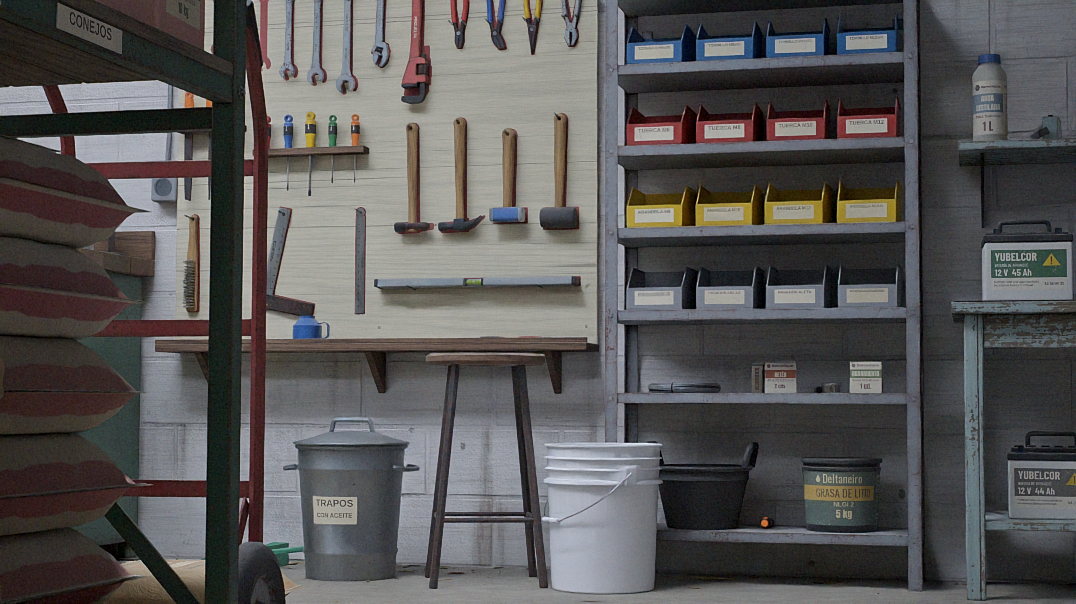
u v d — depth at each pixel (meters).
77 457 2.522
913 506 4.372
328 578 4.557
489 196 4.975
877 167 4.742
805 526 4.685
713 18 4.880
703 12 4.858
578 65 4.933
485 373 4.982
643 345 4.873
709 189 4.853
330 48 5.124
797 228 4.490
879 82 4.724
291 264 5.113
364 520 4.556
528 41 4.974
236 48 2.704
